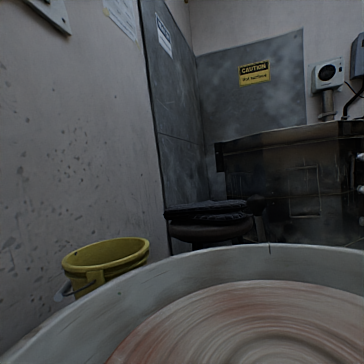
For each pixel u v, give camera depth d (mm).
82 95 632
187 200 1409
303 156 990
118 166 764
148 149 990
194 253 397
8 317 422
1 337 417
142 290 346
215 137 2001
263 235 481
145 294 347
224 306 283
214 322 257
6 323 420
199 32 1952
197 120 1848
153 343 236
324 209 994
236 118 1937
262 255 398
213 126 1995
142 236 877
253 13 1831
